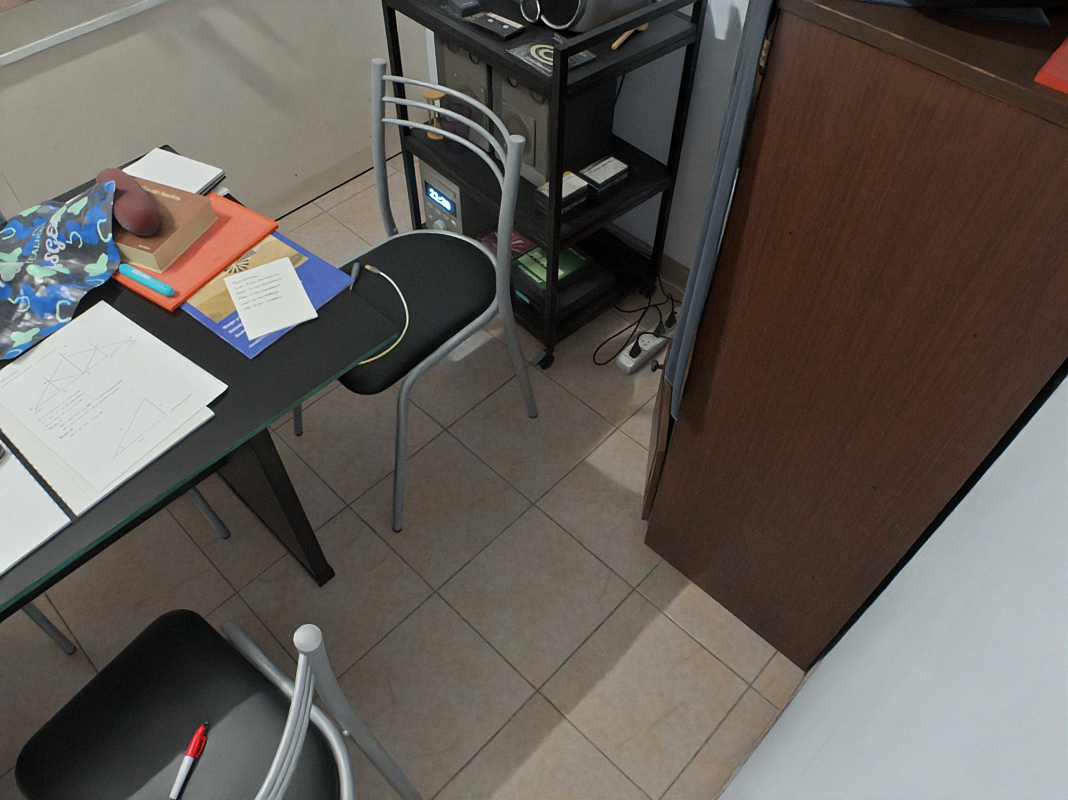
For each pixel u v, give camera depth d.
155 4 1.787
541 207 1.800
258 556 1.731
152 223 1.179
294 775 1.028
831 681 0.940
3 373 1.081
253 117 2.172
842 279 0.957
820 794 0.433
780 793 0.606
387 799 1.426
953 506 1.115
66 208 1.228
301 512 1.479
